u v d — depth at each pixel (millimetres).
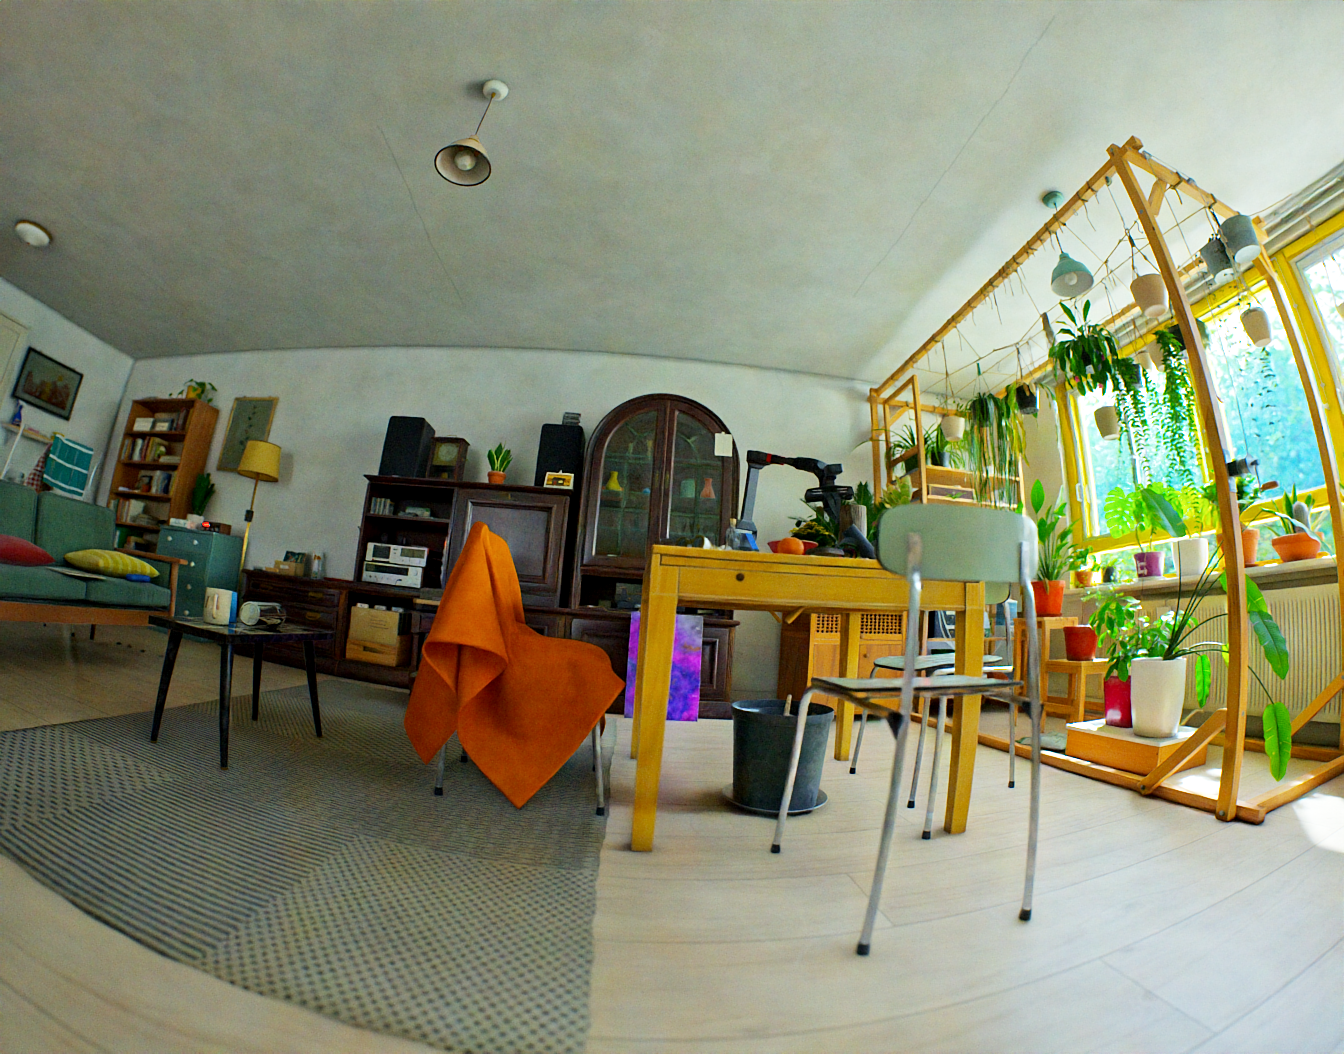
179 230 2069
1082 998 424
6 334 1891
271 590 2842
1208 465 1924
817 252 2471
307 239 2367
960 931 676
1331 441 1214
